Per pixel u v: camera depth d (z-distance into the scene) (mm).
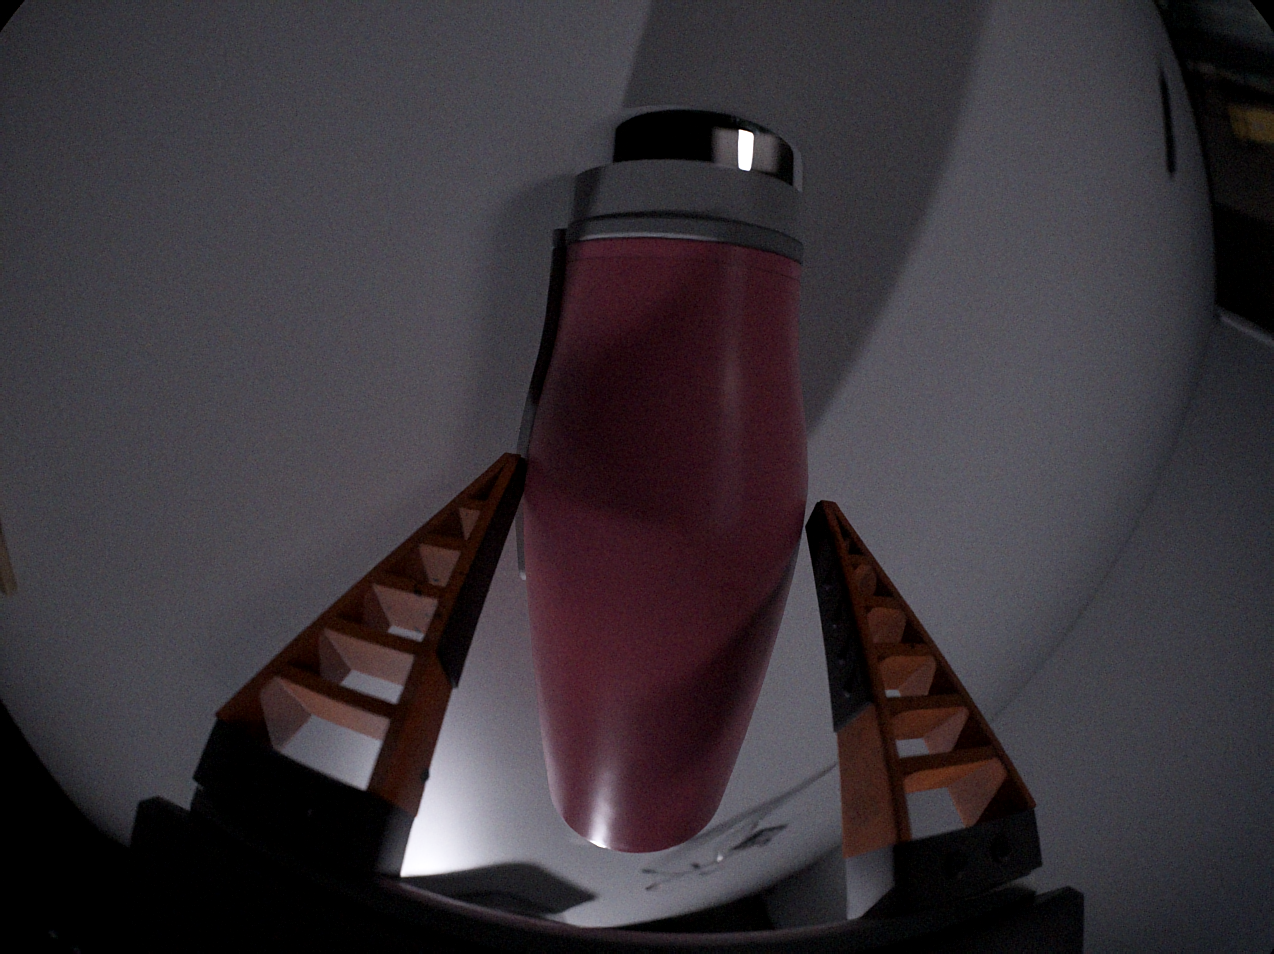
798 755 327
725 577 92
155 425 96
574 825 142
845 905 639
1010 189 139
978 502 234
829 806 469
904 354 166
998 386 193
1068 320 190
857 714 72
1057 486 270
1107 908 228
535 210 110
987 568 280
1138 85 105
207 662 142
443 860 284
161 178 63
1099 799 365
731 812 359
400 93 81
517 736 213
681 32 90
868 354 161
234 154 71
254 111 67
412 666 64
